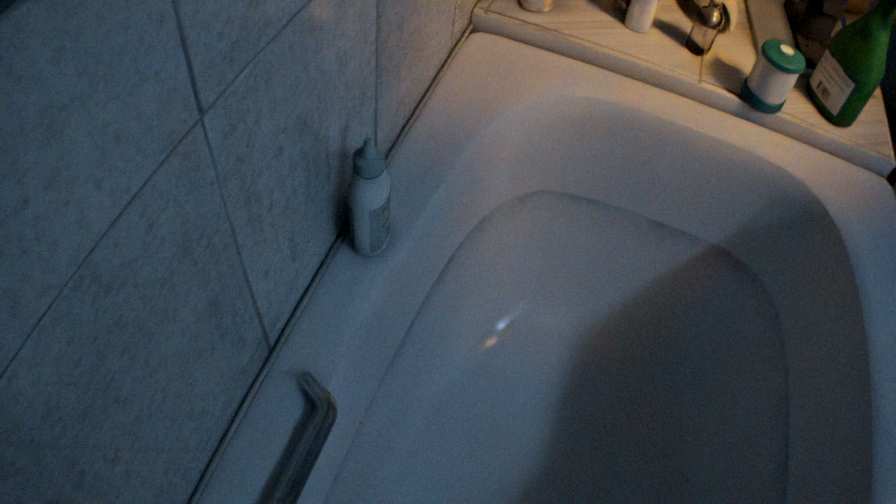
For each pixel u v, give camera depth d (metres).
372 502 0.893
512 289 1.109
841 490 0.627
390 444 0.919
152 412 0.411
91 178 0.283
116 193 0.306
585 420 1.048
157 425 0.423
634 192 0.967
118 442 0.376
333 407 0.563
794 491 0.726
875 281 0.734
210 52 0.346
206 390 0.489
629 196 0.975
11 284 0.248
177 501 0.490
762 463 0.832
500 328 1.116
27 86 0.223
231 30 0.358
